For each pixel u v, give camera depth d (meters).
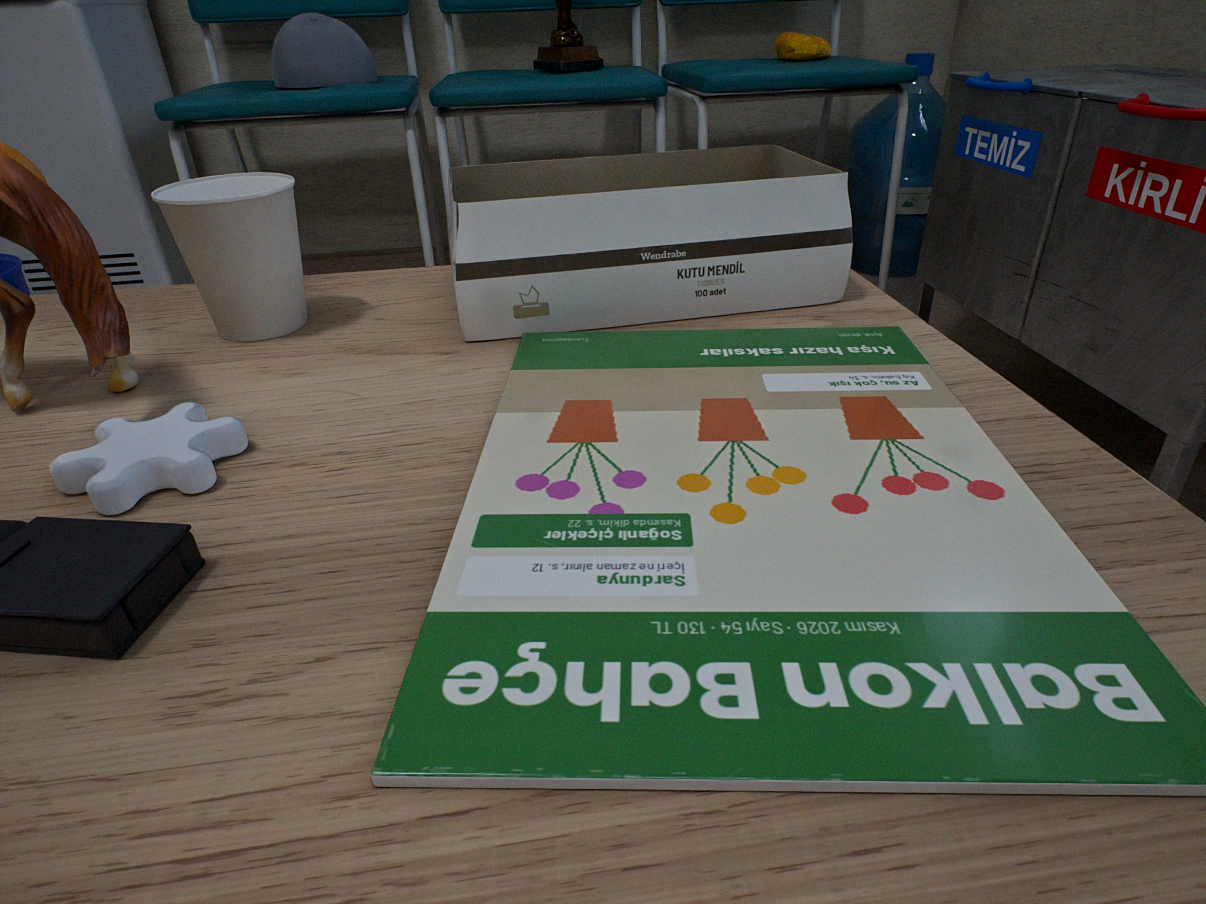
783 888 0.156
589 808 0.172
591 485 0.279
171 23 1.614
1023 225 1.066
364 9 1.544
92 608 0.211
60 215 0.305
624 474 0.285
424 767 0.178
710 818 0.169
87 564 0.229
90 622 0.211
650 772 0.174
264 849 0.167
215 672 0.212
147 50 1.519
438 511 0.276
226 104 1.275
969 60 1.796
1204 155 0.781
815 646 0.207
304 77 1.349
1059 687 0.192
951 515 0.256
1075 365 0.993
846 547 0.243
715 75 1.373
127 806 0.177
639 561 0.240
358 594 0.238
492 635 0.214
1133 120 0.864
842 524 0.254
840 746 0.179
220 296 0.410
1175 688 0.190
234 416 0.347
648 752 0.179
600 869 0.160
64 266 0.308
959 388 0.348
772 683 0.196
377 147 1.794
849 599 0.222
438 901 0.156
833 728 0.183
